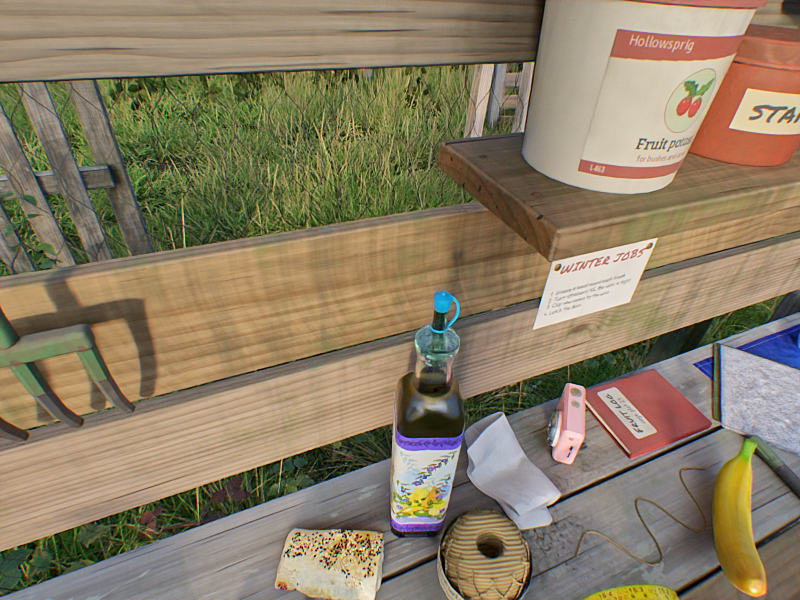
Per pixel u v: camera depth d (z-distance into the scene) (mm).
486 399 1508
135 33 236
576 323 571
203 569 457
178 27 242
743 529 473
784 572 485
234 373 395
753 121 310
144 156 3165
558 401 650
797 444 606
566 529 508
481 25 306
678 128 255
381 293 410
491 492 520
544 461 574
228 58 259
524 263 465
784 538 513
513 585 396
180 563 460
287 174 3009
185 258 319
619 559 486
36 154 3009
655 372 689
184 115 3746
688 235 558
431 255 408
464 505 523
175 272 320
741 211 301
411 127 3864
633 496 543
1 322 256
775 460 576
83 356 286
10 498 376
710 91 249
